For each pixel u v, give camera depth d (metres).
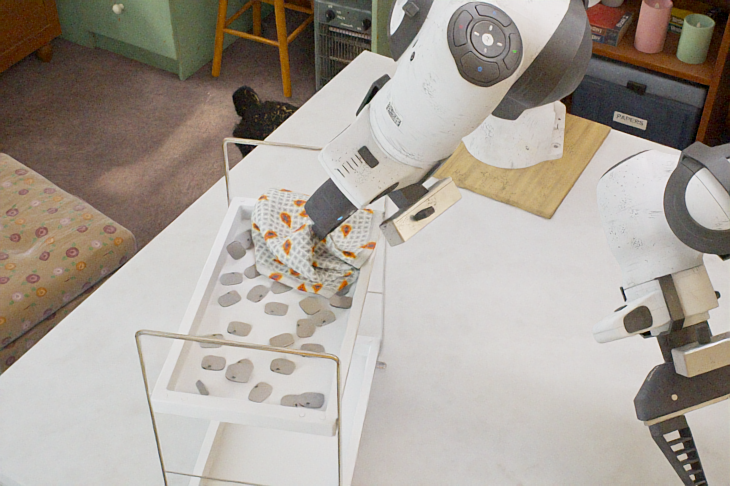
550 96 0.927
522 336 1.403
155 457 1.246
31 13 3.125
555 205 1.597
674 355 1.017
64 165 2.900
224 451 1.222
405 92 0.861
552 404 1.314
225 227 1.174
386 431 1.279
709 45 2.651
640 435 1.279
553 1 0.921
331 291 1.111
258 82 3.231
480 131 1.665
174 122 3.063
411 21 0.873
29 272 1.993
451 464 1.243
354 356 1.337
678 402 1.049
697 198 0.955
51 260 2.024
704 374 1.058
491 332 1.408
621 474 1.235
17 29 3.096
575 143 1.720
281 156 1.704
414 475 1.230
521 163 1.663
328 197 0.981
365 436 1.273
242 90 2.471
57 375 1.343
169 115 3.090
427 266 1.506
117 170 2.885
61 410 1.299
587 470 1.238
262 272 1.136
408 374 1.350
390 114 0.894
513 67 0.828
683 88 2.605
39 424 1.282
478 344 1.391
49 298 1.979
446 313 1.435
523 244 1.545
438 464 1.243
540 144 1.660
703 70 2.561
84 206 2.146
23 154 2.937
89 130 3.028
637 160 1.073
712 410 1.310
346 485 1.163
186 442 1.264
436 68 0.823
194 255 1.519
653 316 1.046
